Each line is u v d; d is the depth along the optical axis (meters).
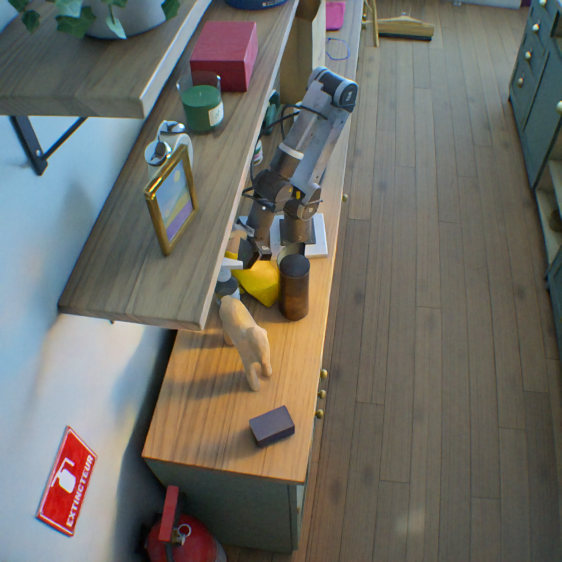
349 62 1.919
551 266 2.287
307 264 1.148
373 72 3.494
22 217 0.660
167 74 0.510
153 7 0.507
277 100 1.712
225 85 1.058
